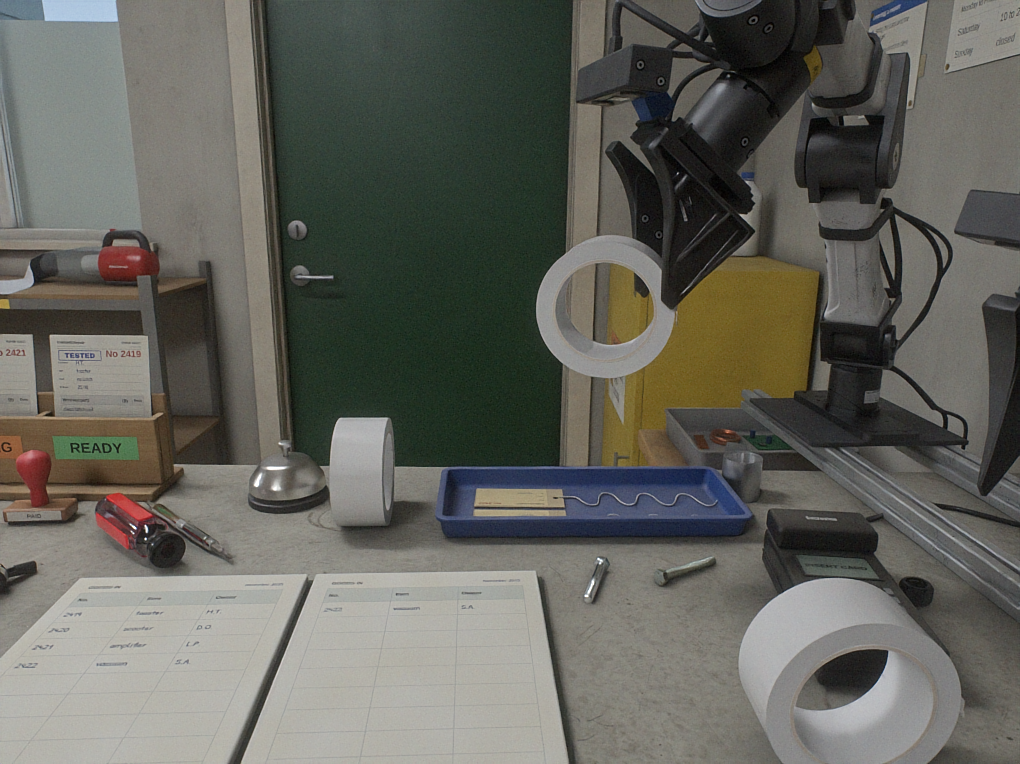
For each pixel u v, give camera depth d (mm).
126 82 2163
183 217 2259
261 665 513
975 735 472
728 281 1705
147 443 811
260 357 2354
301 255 2364
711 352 1747
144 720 460
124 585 613
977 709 496
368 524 728
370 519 717
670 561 687
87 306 1934
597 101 572
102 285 2100
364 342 2434
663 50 483
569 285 2327
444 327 2421
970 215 435
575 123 2187
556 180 2304
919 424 975
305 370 2458
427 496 825
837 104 716
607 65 523
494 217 2332
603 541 724
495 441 2519
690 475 848
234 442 2439
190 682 495
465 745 442
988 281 1125
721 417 1667
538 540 725
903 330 1365
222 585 614
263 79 2195
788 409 1035
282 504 780
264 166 2220
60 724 456
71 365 819
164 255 2287
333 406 2489
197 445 2442
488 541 722
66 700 477
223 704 474
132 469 819
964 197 1186
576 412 2397
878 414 975
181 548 664
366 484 697
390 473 788
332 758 431
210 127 2193
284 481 778
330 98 2246
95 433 808
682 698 503
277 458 800
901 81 725
